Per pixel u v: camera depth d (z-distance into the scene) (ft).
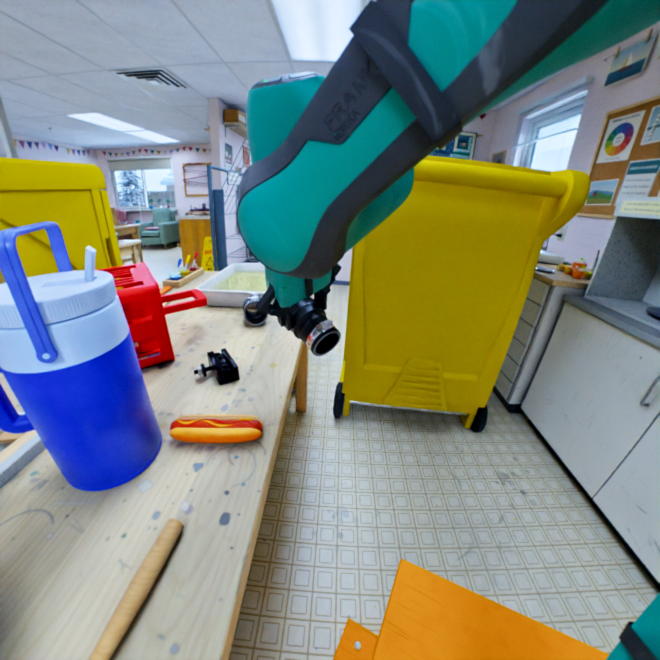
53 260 4.103
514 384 4.994
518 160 8.393
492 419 5.138
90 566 0.810
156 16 5.072
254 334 2.511
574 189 2.570
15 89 8.096
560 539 3.048
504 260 3.466
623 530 2.774
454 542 3.081
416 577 1.227
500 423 5.033
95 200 4.517
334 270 1.572
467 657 0.948
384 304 4.009
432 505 3.545
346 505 3.541
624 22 0.259
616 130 4.812
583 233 5.764
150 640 0.666
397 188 0.763
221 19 5.257
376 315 4.100
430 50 0.297
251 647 2.153
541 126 6.907
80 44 5.890
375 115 0.378
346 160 0.446
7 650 0.601
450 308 3.877
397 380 4.395
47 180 3.714
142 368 1.917
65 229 4.156
